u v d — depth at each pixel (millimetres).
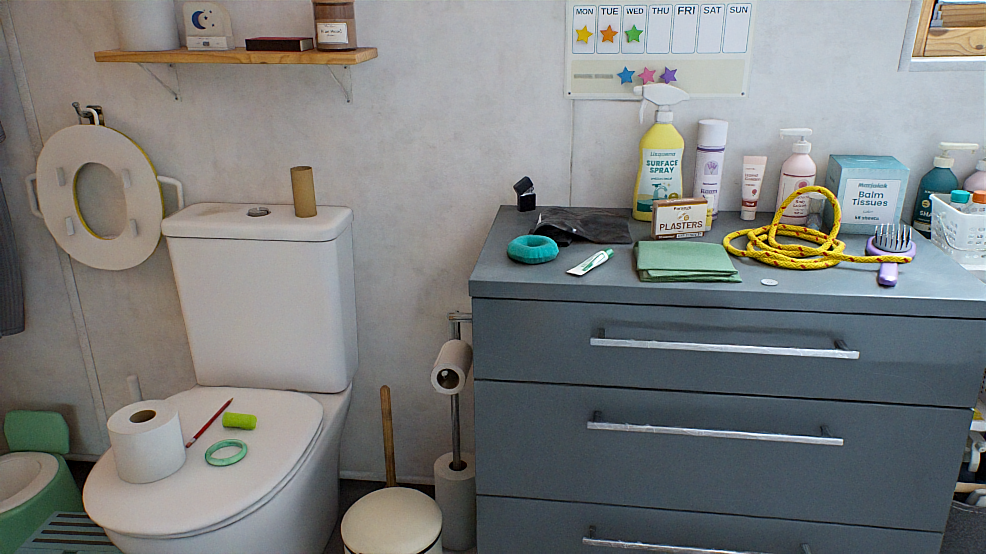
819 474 1264
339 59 1402
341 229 1567
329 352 1625
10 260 1774
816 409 1221
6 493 1907
